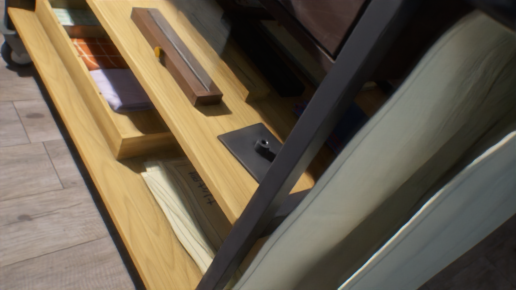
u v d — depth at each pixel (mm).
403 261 412
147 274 738
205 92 638
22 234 905
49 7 1049
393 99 368
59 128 1138
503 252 1532
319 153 679
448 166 581
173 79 664
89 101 940
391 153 421
